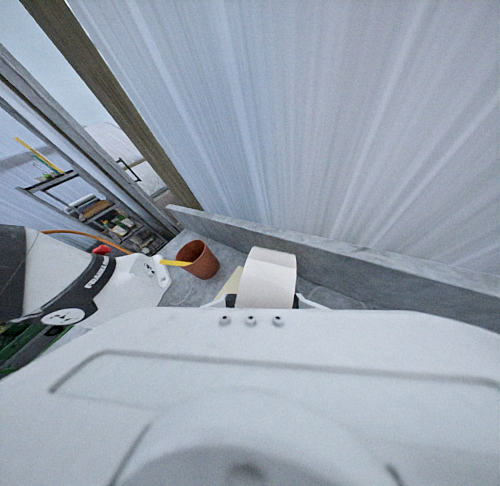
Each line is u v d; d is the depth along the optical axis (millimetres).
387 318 62
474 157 136
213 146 317
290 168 252
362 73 136
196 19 173
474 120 122
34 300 155
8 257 136
